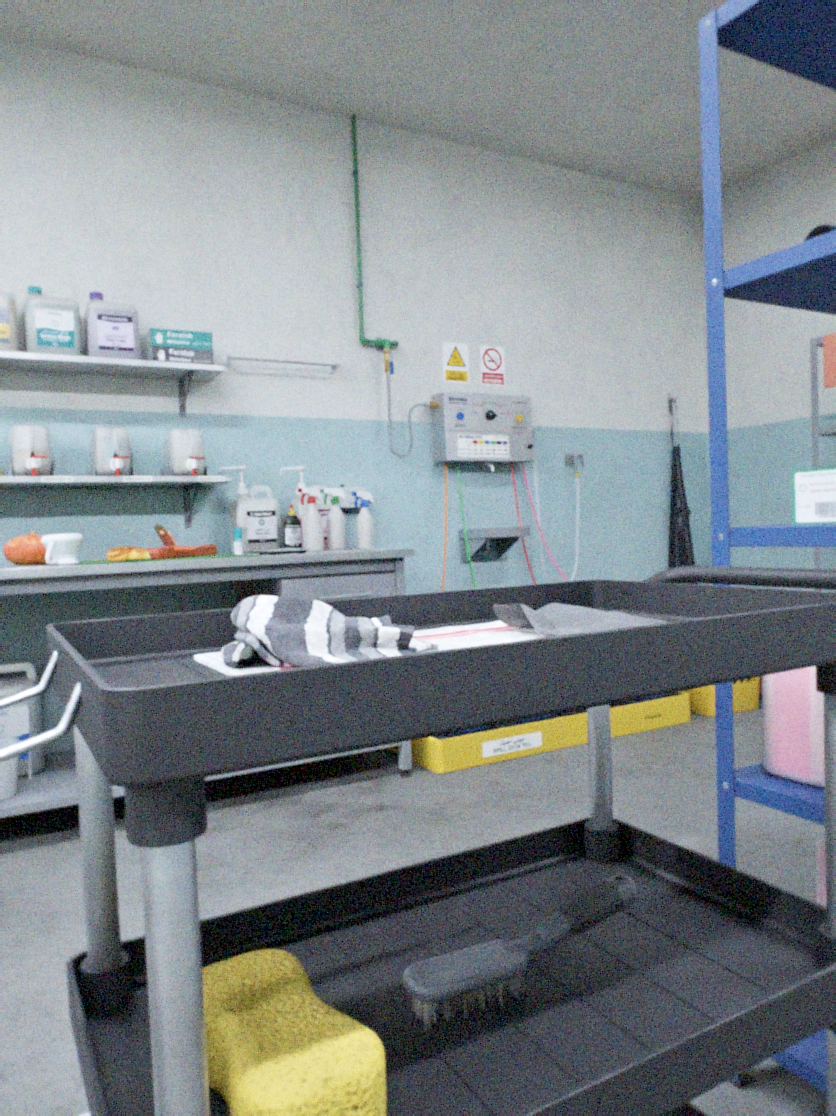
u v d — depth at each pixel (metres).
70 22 2.968
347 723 0.499
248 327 3.526
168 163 3.347
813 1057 1.264
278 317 3.592
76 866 2.415
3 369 3.051
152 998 0.473
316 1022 0.651
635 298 4.629
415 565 3.954
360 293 3.737
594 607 1.143
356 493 3.352
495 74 3.425
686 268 4.825
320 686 0.490
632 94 3.624
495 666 0.552
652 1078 0.633
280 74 3.365
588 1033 0.734
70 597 3.194
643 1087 0.628
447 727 0.534
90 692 0.488
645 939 0.896
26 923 2.062
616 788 2.951
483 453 3.983
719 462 1.339
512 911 0.973
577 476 4.333
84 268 3.197
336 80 3.427
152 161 3.316
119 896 2.202
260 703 0.471
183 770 0.450
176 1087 0.471
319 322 3.687
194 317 3.411
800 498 1.304
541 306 4.302
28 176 3.092
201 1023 0.482
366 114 3.719
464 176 4.053
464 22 3.061
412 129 3.876
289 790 3.066
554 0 2.949
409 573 3.939
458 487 4.067
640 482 4.671
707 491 4.939
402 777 3.177
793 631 0.707
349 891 0.967
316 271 3.676
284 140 3.590
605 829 1.105
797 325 4.346
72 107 3.163
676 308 4.790
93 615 3.237
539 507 4.318
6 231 3.059
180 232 3.376
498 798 2.891
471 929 0.933
